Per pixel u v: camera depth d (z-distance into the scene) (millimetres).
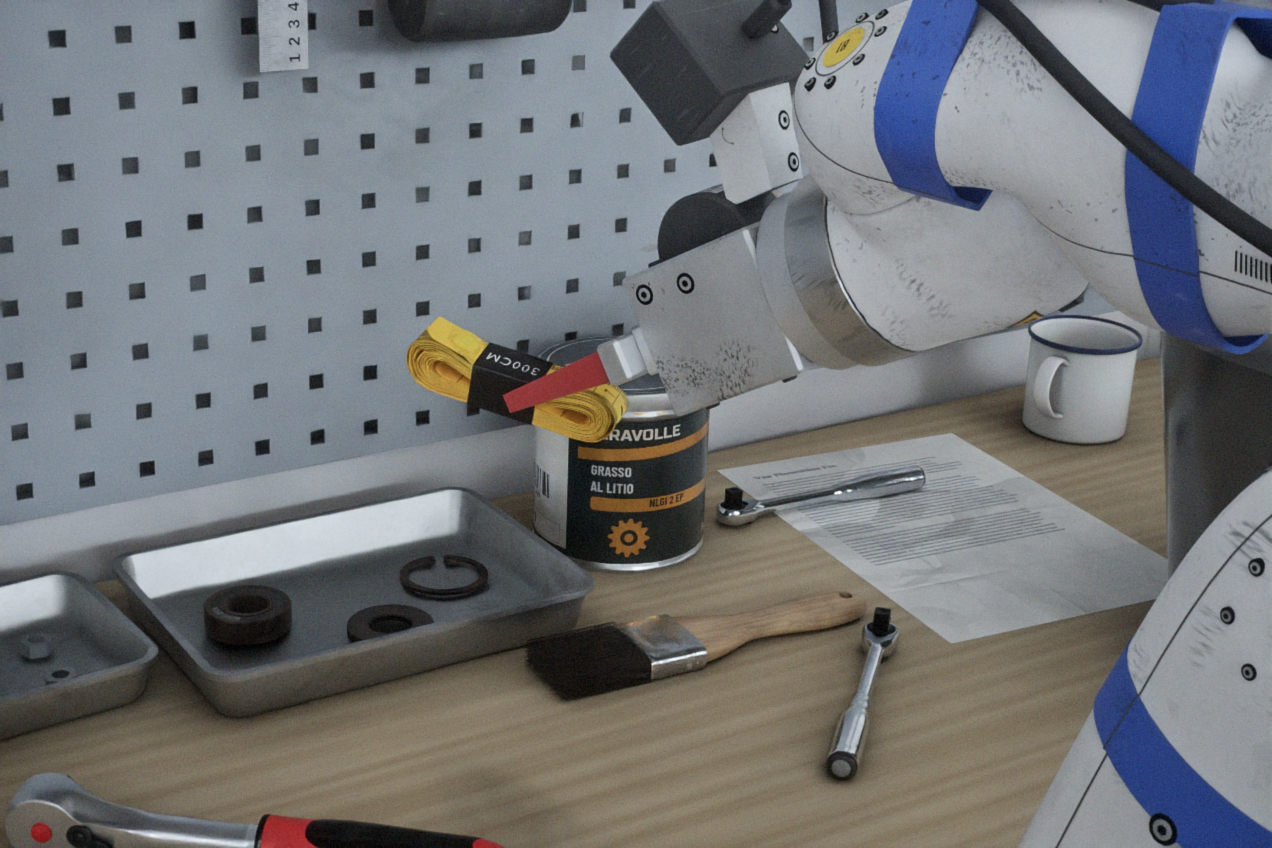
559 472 1242
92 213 1111
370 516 1253
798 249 699
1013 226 646
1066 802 513
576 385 790
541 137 1261
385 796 992
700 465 1258
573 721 1071
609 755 1038
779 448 1467
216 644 1137
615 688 1103
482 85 1224
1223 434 1032
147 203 1127
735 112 725
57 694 1031
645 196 1321
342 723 1059
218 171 1145
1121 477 1437
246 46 1129
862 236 677
